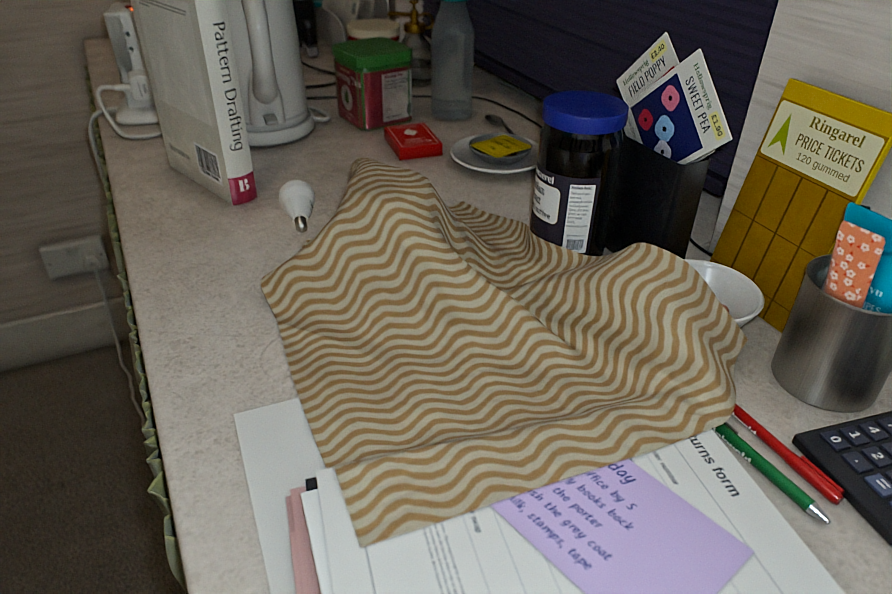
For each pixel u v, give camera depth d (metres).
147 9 0.798
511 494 0.452
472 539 0.426
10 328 1.773
